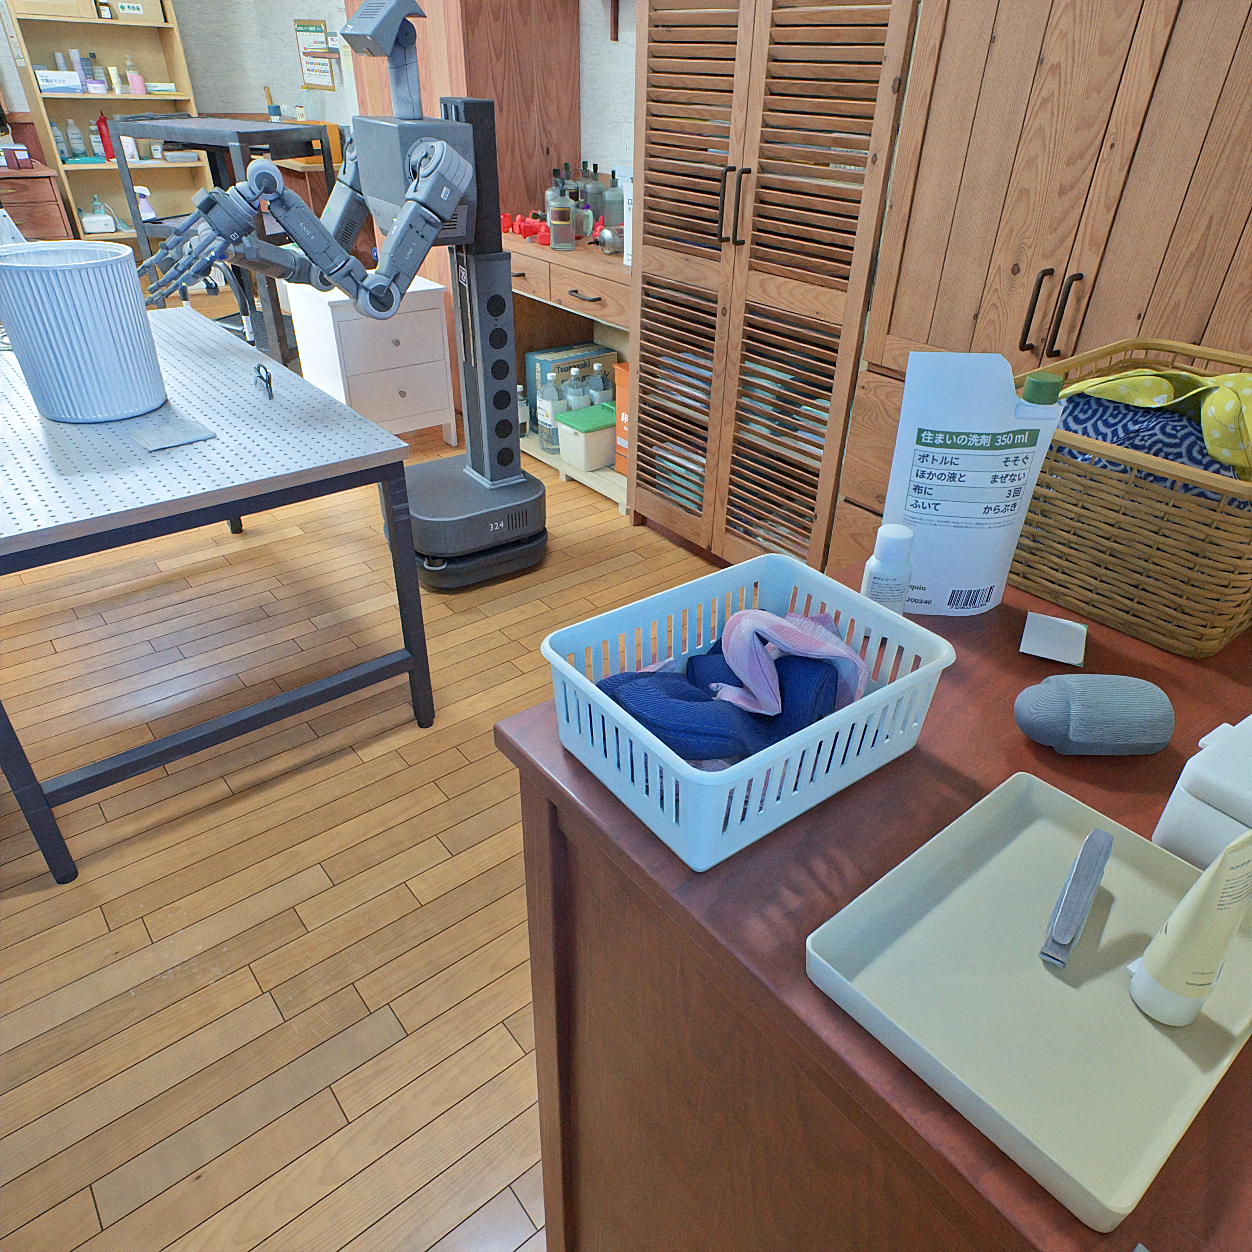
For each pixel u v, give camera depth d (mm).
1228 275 1514
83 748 2073
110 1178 1301
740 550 2679
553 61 3276
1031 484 718
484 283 2420
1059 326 1709
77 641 2439
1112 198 1604
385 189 2223
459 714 2206
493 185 2330
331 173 4128
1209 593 684
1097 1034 436
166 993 1547
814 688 548
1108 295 1665
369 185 2294
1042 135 1666
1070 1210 368
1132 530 708
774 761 493
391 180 2179
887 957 469
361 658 2400
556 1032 772
